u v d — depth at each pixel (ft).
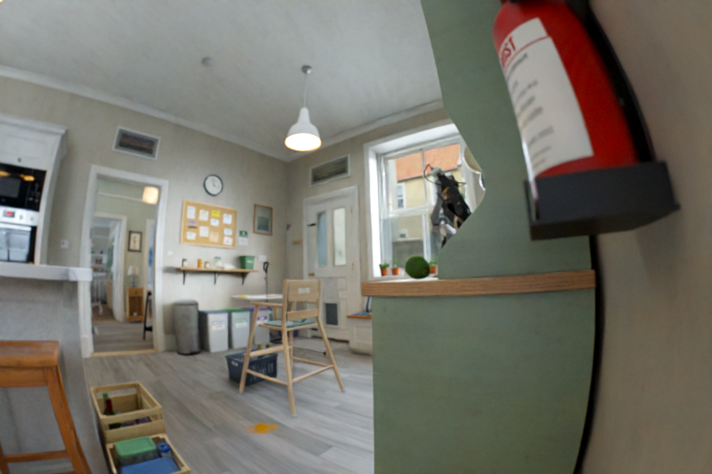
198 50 6.841
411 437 1.657
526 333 1.344
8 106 4.292
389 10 6.092
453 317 1.608
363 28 6.793
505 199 1.541
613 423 0.748
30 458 1.239
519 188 1.493
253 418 4.936
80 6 3.597
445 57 1.816
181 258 10.429
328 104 10.799
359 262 12.256
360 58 8.122
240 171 13.222
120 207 14.754
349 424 4.869
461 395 1.511
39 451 1.506
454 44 1.774
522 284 1.349
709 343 0.252
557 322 1.248
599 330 1.226
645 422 0.467
